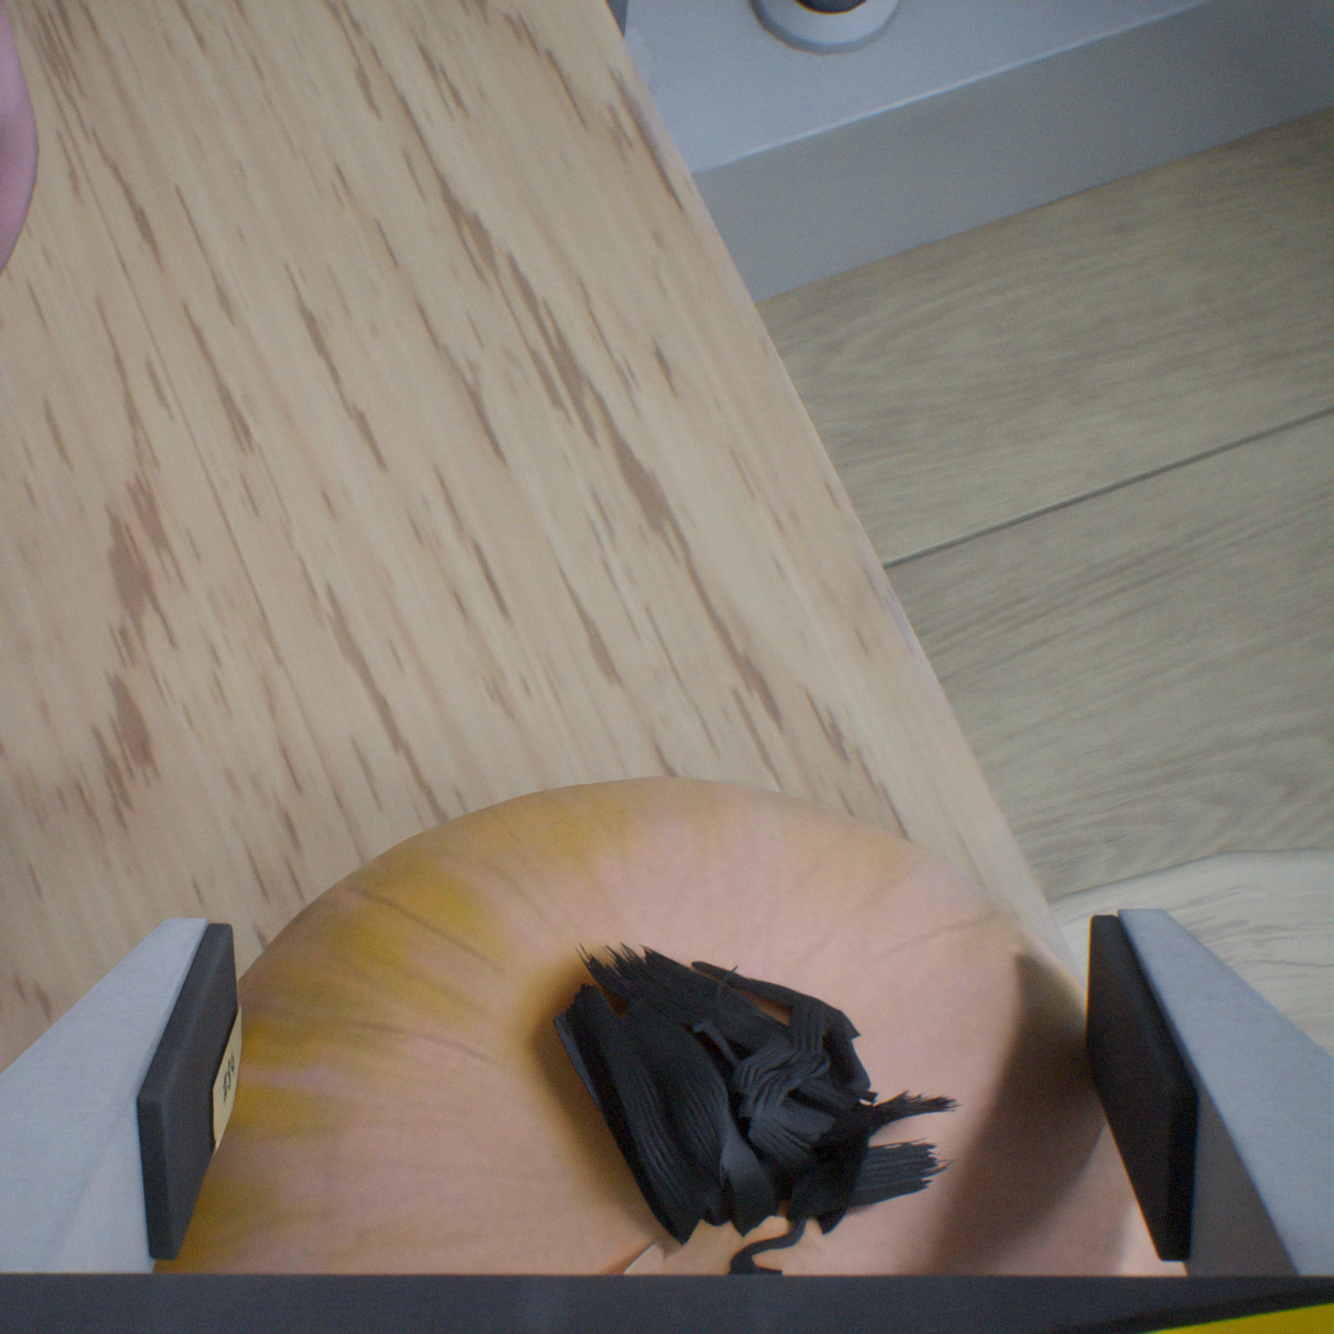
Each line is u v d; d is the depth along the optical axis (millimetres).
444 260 288
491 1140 194
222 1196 204
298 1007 208
